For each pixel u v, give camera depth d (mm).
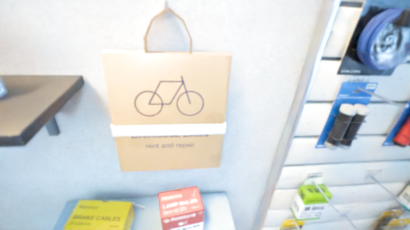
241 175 615
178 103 411
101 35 374
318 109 483
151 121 422
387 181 670
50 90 337
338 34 394
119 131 422
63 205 593
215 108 426
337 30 390
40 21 350
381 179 660
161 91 395
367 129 536
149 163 470
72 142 486
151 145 448
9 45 363
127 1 351
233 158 575
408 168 647
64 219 525
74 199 586
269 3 379
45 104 298
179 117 425
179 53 373
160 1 357
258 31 403
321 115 494
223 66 387
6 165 497
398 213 770
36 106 292
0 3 330
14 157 488
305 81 446
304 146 541
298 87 472
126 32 376
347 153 576
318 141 523
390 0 361
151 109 409
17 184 532
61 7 343
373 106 498
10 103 295
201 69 385
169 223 472
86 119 459
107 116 461
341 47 409
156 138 442
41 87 345
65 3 341
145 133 432
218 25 389
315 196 577
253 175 621
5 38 357
